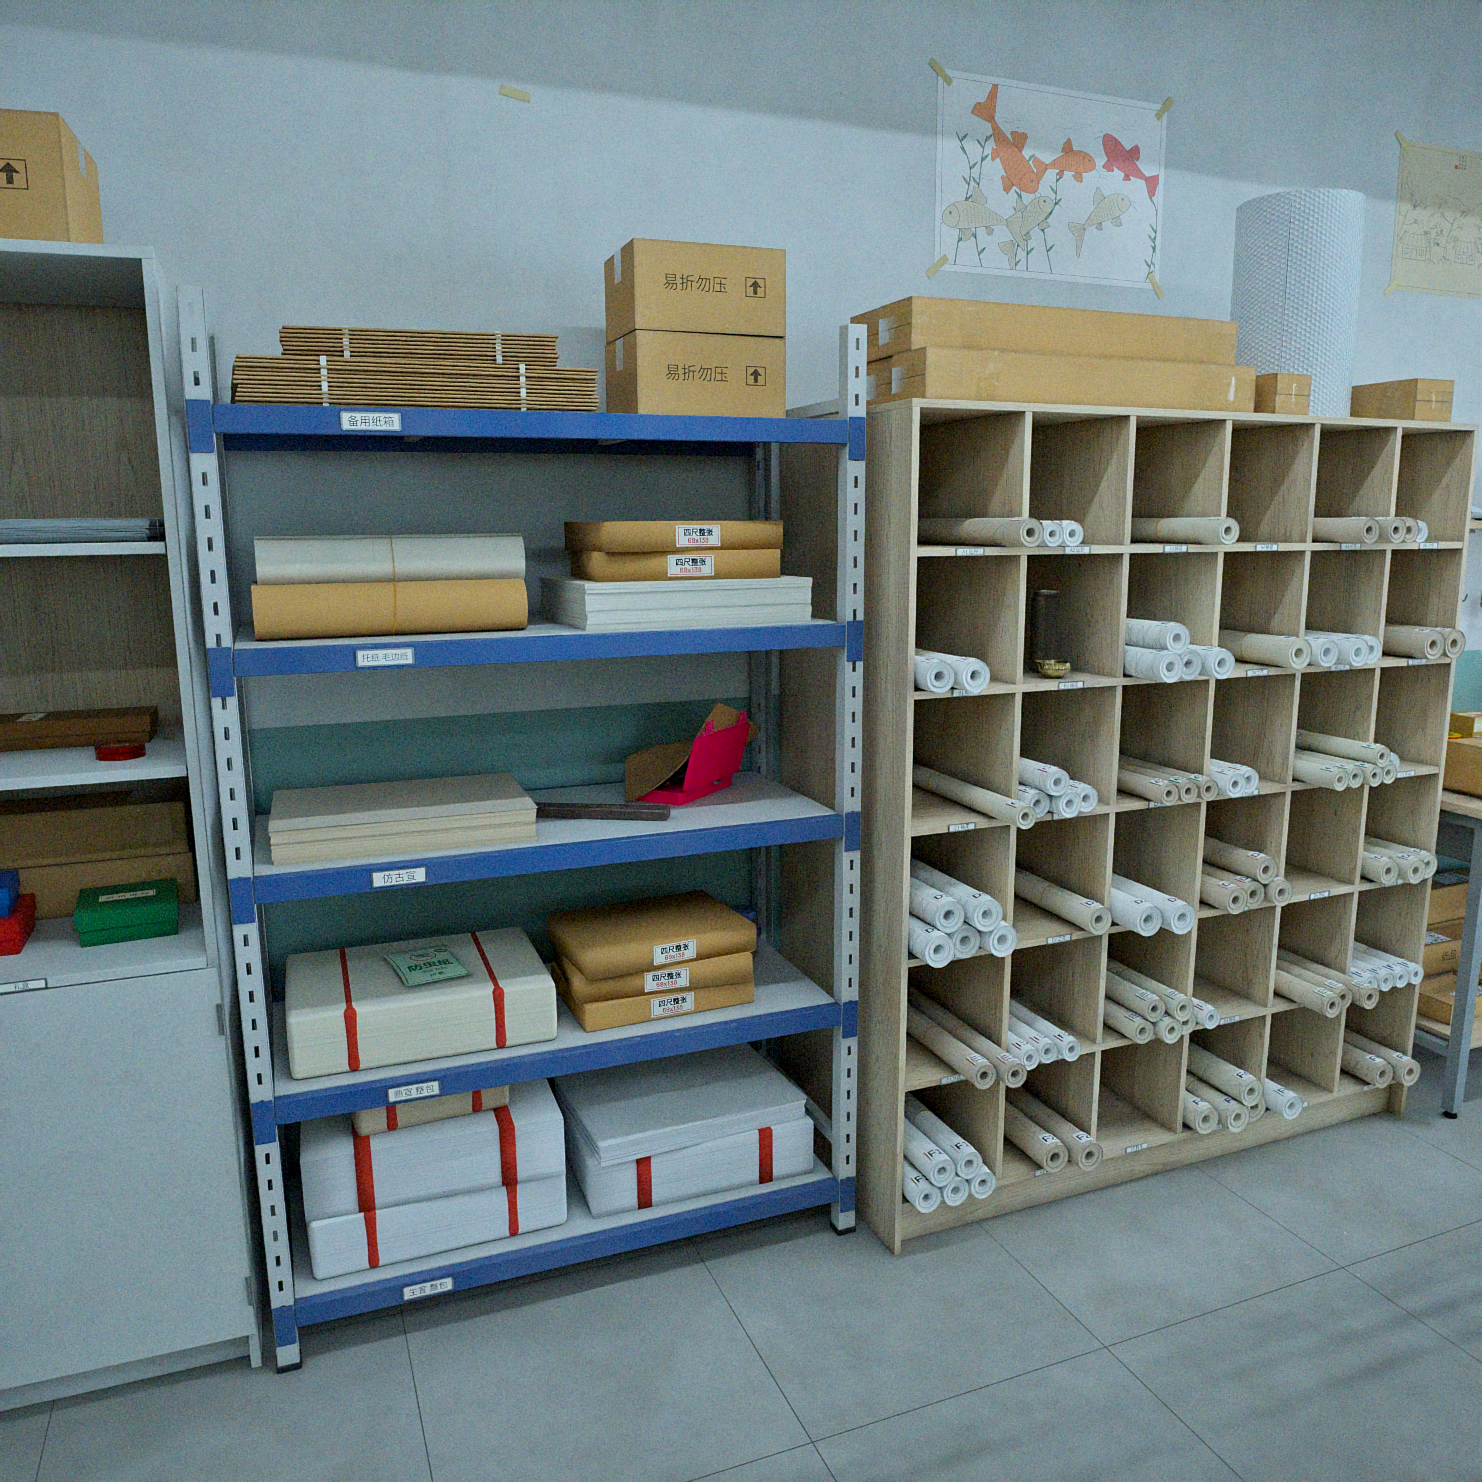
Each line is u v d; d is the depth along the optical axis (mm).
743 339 2222
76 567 2181
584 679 2594
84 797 2206
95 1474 1864
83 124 2067
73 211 1795
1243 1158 2795
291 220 2220
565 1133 2555
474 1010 2176
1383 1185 2670
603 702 2619
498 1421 1986
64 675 2204
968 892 2346
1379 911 2993
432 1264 2206
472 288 2364
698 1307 2280
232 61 2136
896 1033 2356
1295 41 3001
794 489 2609
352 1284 2147
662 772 2442
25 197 1737
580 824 2271
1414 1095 3087
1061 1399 2028
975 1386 2062
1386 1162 2766
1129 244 2919
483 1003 2180
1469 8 3199
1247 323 2678
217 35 2120
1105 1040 2568
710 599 2212
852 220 2638
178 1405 2017
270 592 1963
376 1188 2170
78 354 2121
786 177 2564
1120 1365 2109
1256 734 2697
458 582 2087
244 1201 2068
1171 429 2534
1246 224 2657
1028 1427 1965
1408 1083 2900
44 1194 1908
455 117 2295
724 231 2534
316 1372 2101
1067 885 2602
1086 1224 2540
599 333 2474
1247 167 3012
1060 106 2781
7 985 1833
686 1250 2461
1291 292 2600
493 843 2132
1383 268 3241
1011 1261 2415
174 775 1904
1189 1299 2287
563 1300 2302
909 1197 2399
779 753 2802
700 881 2783
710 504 2631
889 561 2236
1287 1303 2270
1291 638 2517
